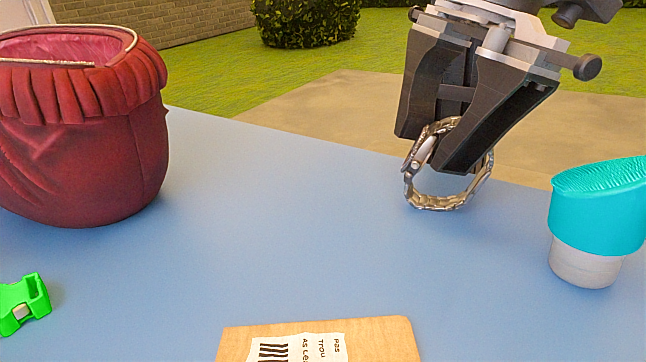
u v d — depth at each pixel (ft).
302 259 0.922
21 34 1.267
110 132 0.933
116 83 0.908
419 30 1.024
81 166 0.926
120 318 0.808
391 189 1.158
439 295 0.797
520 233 0.943
